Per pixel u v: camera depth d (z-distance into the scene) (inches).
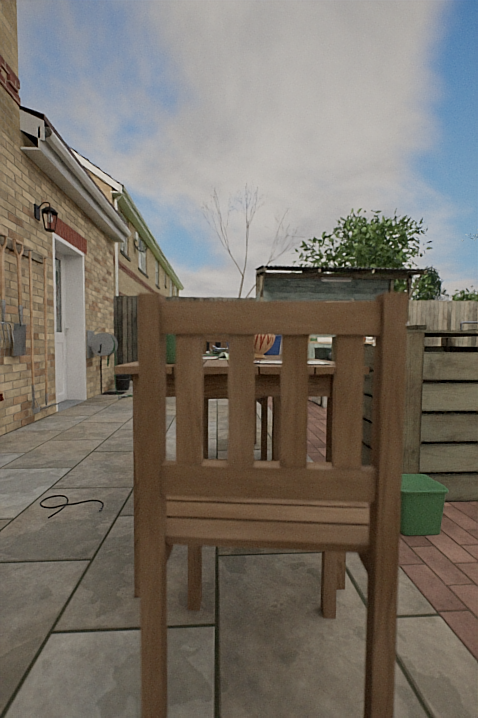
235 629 35.94
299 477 21.67
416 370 62.46
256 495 21.91
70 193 155.19
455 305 288.06
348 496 21.53
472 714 27.81
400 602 39.89
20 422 120.53
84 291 178.03
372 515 22.07
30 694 29.16
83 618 37.19
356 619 37.36
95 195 166.89
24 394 123.18
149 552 22.21
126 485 72.17
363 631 35.80
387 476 20.96
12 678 30.52
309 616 37.73
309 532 23.84
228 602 39.69
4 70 110.59
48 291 140.21
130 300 270.88
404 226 379.53
